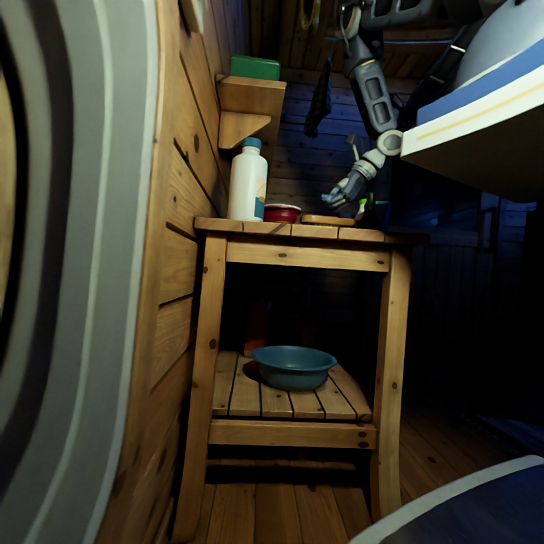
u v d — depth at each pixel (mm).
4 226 300
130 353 332
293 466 832
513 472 667
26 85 315
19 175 719
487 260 2082
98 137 306
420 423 1134
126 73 321
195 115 566
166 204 393
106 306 315
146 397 381
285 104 2008
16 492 297
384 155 742
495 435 1119
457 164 506
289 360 993
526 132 407
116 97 320
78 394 301
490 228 2044
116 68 321
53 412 298
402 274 674
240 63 757
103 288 315
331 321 1999
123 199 318
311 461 859
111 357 314
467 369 1900
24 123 320
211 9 673
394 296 672
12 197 305
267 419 1083
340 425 680
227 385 830
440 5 540
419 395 1408
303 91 2018
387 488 662
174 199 472
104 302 315
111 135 319
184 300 604
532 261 3119
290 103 2010
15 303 315
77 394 300
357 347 2000
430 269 2063
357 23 681
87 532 312
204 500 709
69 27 307
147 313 357
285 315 1360
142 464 439
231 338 1395
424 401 1342
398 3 600
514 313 2082
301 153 2008
